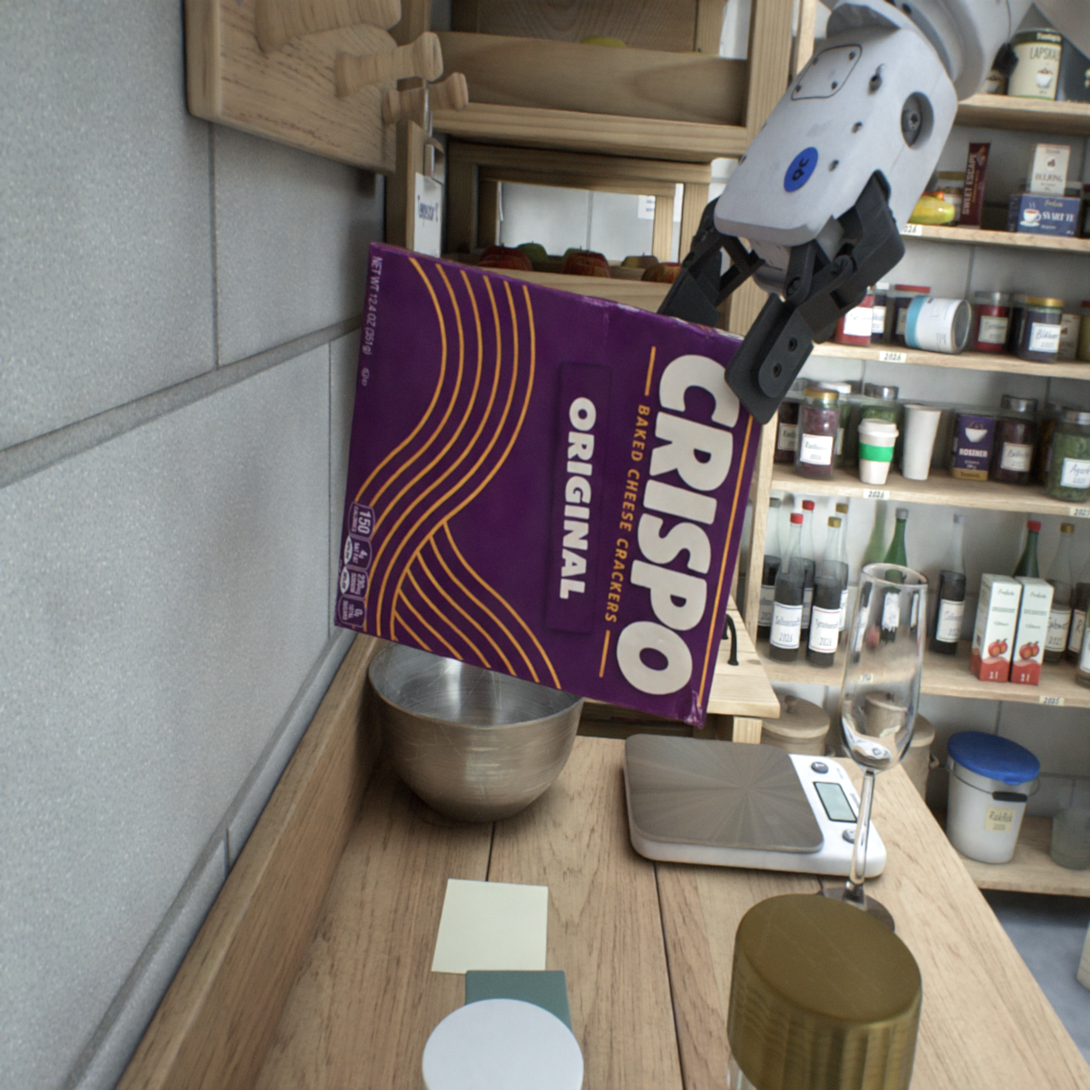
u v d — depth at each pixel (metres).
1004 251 2.497
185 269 0.461
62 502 0.357
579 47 0.938
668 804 0.848
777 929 0.179
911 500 2.296
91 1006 0.401
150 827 0.453
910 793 0.960
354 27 0.699
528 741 0.800
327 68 0.630
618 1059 0.617
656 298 0.986
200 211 0.476
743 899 0.780
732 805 0.855
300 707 0.722
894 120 0.465
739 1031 0.173
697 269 0.548
